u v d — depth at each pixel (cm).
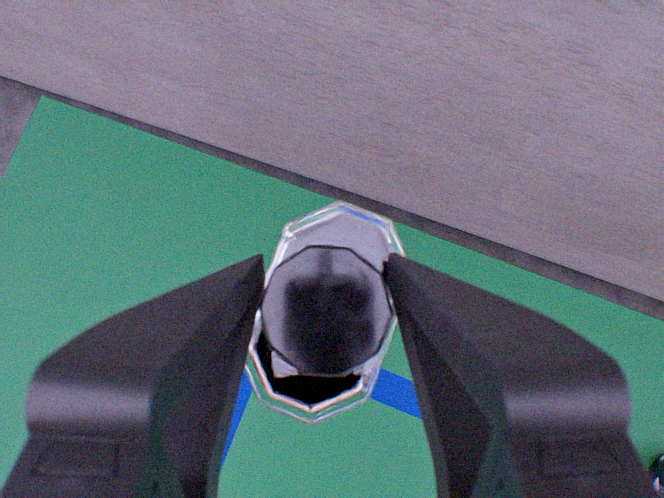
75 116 56.1
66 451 7.0
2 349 52.1
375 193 128.9
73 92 137.8
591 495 6.3
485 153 83.2
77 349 7.9
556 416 7.0
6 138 145.8
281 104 94.6
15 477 6.6
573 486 6.5
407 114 80.0
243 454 49.1
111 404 7.0
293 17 64.7
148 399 7.1
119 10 79.5
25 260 53.6
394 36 61.0
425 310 10.9
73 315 52.3
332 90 81.4
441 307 9.9
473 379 8.3
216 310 10.1
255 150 130.2
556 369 7.3
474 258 51.1
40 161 55.4
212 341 9.9
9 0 90.0
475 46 57.0
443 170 97.3
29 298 52.9
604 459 6.8
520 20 50.1
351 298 12.8
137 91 117.2
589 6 44.7
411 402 49.1
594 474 6.6
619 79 52.7
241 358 12.4
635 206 80.7
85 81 123.8
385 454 48.4
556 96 60.4
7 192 55.0
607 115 59.9
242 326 12.6
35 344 52.0
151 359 7.7
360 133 94.6
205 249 52.7
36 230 54.1
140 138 55.2
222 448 11.0
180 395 8.3
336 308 12.8
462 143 82.8
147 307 9.8
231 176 53.9
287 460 48.8
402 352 49.9
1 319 52.7
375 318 12.7
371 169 112.1
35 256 53.6
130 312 9.5
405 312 12.8
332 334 12.7
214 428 10.6
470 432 10.5
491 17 51.3
